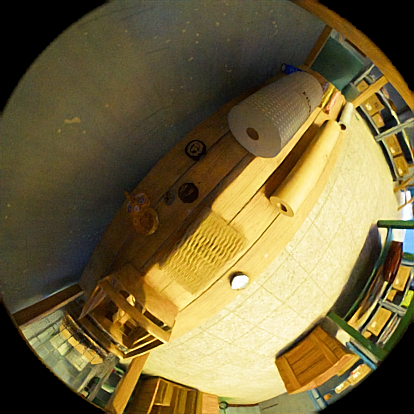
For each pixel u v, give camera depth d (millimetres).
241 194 485
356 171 686
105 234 476
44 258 204
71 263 387
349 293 632
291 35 214
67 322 277
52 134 108
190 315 460
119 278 358
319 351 365
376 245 651
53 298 236
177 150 493
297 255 658
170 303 449
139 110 272
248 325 634
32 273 137
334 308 627
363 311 405
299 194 376
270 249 474
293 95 283
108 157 305
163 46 141
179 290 466
